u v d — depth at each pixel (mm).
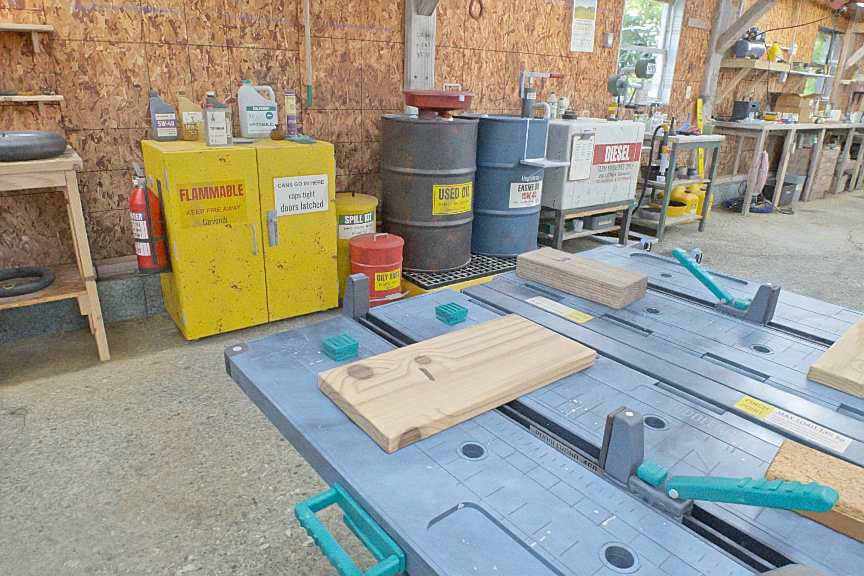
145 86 2710
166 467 1804
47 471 1756
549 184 3809
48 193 2601
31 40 2385
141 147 2783
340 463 479
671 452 509
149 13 2623
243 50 2933
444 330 746
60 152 2213
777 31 6280
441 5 3565
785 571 305
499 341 675
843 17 7259
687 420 559
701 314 828
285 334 718
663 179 4479
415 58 3503
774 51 5991
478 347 658
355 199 3162
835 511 414
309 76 3121
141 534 1532
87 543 1492
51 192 2607
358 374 588
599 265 915
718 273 1019
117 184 2768
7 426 1969
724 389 620
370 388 562
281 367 638
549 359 635
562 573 378
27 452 1839
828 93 7720
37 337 2644
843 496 414
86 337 2665
